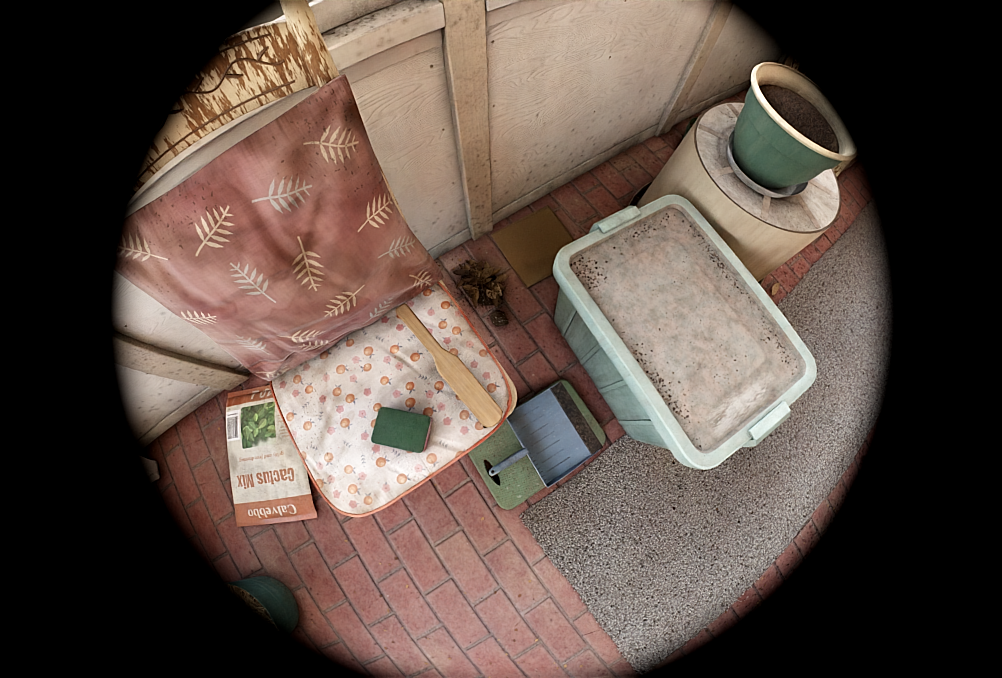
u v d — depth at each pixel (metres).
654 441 0.858
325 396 0.635
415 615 0.910
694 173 0.888
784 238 0.819
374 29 0.496
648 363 0.747
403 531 0.990
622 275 0.815
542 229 1.321
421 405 0.630
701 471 1.043
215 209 0.377
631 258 0.830
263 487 0.983
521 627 0.903
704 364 0.740
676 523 0.990
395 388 0.639
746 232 0.852
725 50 1.195
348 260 0.482
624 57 0.939
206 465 1.032
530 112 0.929
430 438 0.611
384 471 0.592
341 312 0.528
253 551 0.950
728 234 0.892
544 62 0.798
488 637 0.893
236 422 1.033
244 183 0.384
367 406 0.629
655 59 1.024
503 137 0.955
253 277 0.419
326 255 0.458
